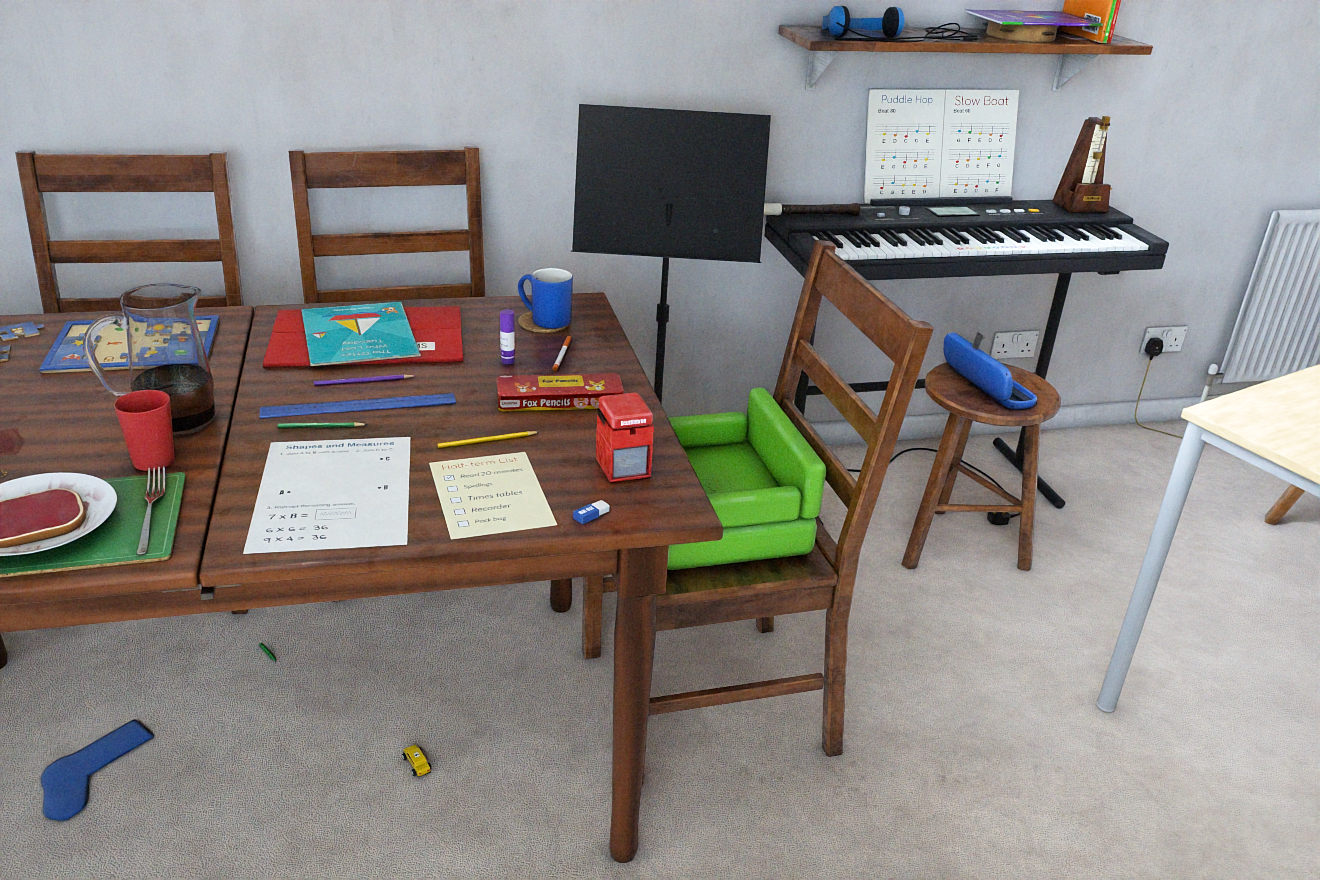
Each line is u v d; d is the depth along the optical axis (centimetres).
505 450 170.7
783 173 288.2
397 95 256.9
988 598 269.0
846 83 280.2
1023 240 271.5
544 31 257.4
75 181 239.3
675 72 269.0
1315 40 304.7
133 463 160.3
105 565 139.8
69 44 236.6
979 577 276.5
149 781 205.6
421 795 206.0
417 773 209.0
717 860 196.4
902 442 336.6
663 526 154.4
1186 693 242.1
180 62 243.2
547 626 251.1
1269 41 301.6
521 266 284.2
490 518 153.8
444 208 272.3
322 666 235.6
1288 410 204.3
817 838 201.9
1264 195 326.0
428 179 257.0
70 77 239.7
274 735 217.4
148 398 161.3
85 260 245.4
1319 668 252.0
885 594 268.3
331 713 223.5
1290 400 208.1
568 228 282.1
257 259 268.0
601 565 161.9
